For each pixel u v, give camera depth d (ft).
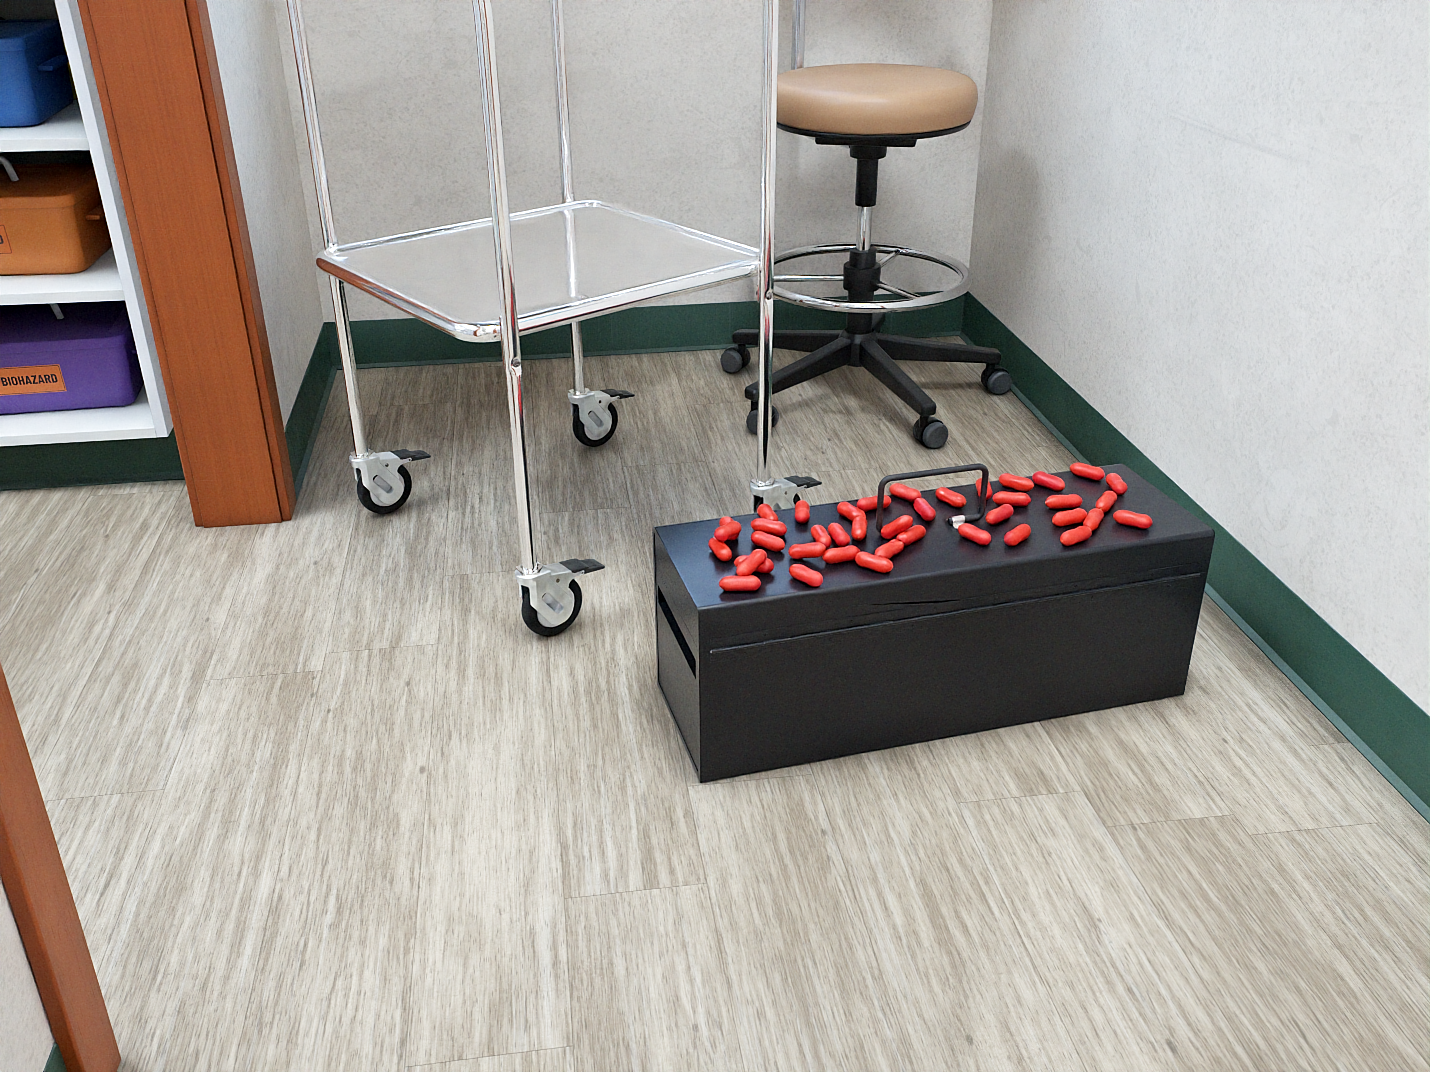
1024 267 8.429
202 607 6.268
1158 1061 3.898
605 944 4.318
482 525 7.007
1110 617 5.243
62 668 5.812
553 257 6.236
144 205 6.206
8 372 7.276
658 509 7.163
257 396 6.709
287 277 7.790
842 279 8.233
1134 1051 3.930
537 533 6.920
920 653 5.059
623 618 6.146
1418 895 4.508
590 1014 4.061
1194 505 6.437
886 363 8.103
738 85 8.669
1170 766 5.133
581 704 5.528
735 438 8.021
